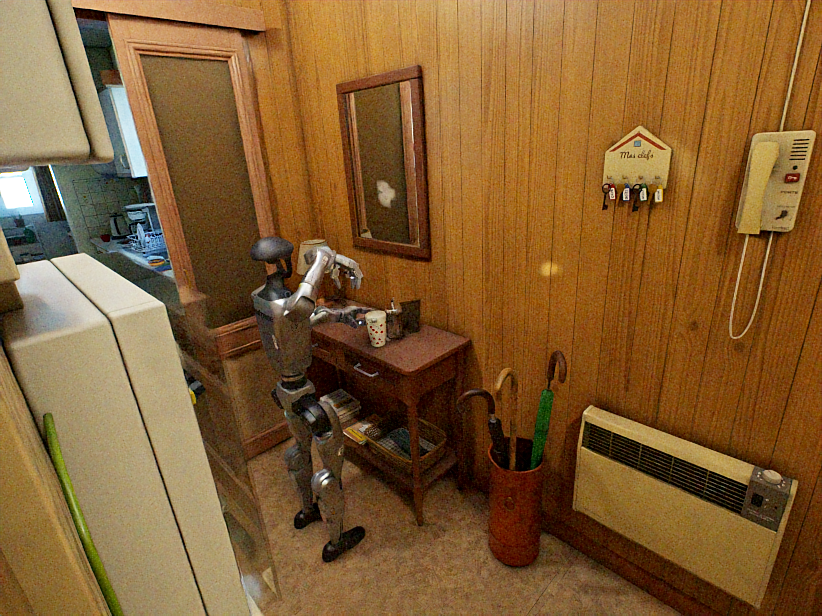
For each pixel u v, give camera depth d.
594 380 1.495
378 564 1.765
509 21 1.345
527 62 1.342
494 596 1.612
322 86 2.068
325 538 1.899
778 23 0.935
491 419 1.458
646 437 1.337
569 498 1.725
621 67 1.167
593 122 1.257
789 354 1.088
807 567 1.197
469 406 1.985
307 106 2.196
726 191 1.083
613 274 1.343
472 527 1.904
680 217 1.171
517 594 1.613
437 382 1.795
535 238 1.498
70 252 7.150
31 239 6.444
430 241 1.859
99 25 1.681
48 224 6.883
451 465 1.998
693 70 1.060
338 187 2.208
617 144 1.217
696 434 1.305
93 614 0.164
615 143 1.232
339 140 2.094
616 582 1.632
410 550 1.817
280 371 1.565
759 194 0.982
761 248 1.067
